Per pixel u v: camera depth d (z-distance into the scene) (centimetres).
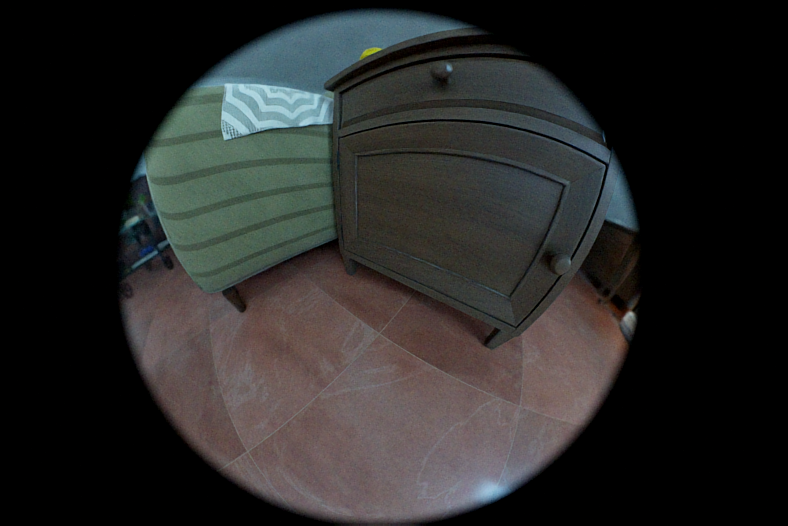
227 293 27.2
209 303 32.0
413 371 25.1
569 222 9.4
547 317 32.3
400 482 7.1
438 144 17.1
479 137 12.8
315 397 19.3
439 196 22.2
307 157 27.8
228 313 31.1
